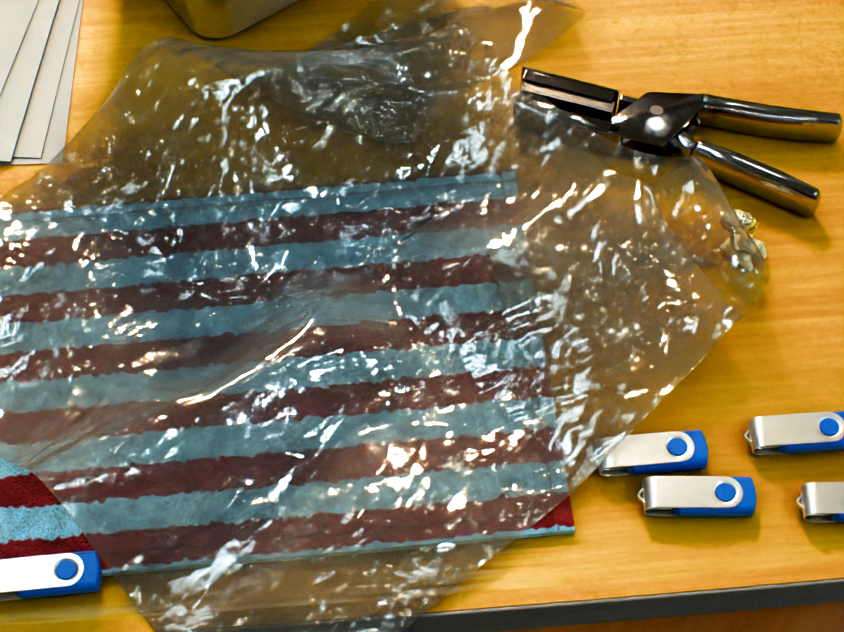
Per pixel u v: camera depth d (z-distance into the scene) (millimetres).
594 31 896
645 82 875
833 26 897
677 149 837
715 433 754
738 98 868
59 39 894
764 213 825
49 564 703
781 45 889
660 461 733
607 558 719
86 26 901
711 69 880
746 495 724
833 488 725
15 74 878
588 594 710
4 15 901
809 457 746
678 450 737
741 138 853
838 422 744
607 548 722
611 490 738
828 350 779
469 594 710
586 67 881
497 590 711
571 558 720
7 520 727
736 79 876
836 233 818
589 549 722
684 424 757
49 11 904
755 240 800
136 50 891
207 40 894
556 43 891
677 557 719
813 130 839
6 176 843
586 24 899
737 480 729
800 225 821
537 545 723
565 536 726
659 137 827
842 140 852
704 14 903
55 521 727
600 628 772
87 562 704
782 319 789
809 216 821
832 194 832
